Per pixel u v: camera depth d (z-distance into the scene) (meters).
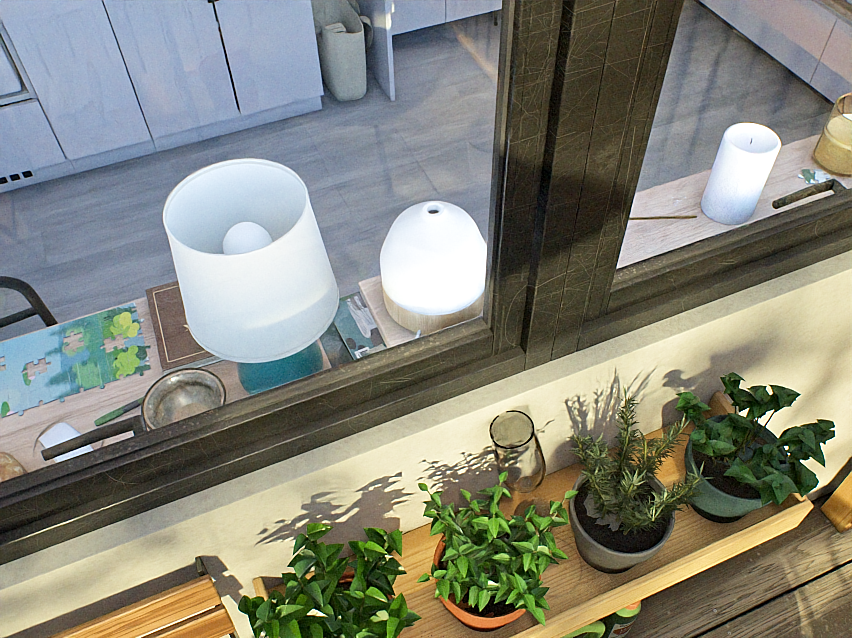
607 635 1.625
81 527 0.772
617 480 0.939
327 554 0.844
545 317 0.836
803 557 1.759
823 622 1.666
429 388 0.849
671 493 0.859
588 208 0.729
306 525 0.906
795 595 1.704
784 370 1.162
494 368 0.870
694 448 0.920
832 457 1.636
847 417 1.469
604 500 0.897
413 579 0.992
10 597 0.765
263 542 0.893
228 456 0.799
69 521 0.757
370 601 0.786
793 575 1.733
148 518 0.794
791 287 0.980
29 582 0.759
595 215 0.741
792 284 0.983
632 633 1.659
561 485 1.073
